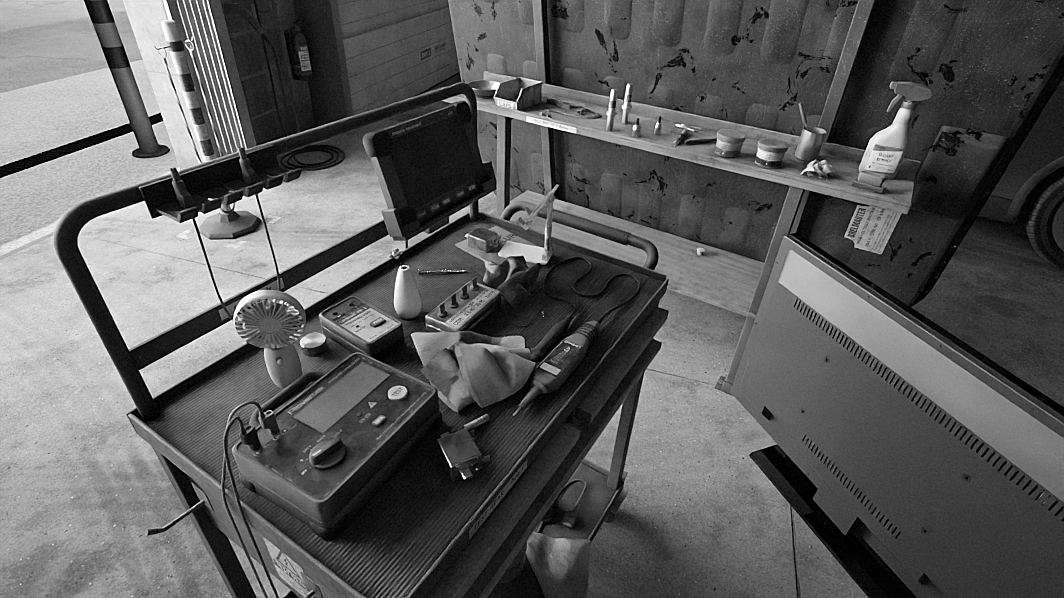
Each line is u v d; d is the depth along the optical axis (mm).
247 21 3425
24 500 1603
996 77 1466
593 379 910
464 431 753
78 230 629
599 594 1451
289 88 3887
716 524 1631
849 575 1521
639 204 2386
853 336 1408
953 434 1205
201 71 3087
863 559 1539
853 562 1531
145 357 751
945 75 1523
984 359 1194
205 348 2165
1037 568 1093
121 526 1550
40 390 1951
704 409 2009
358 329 901
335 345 930
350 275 2625
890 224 1862
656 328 1077
